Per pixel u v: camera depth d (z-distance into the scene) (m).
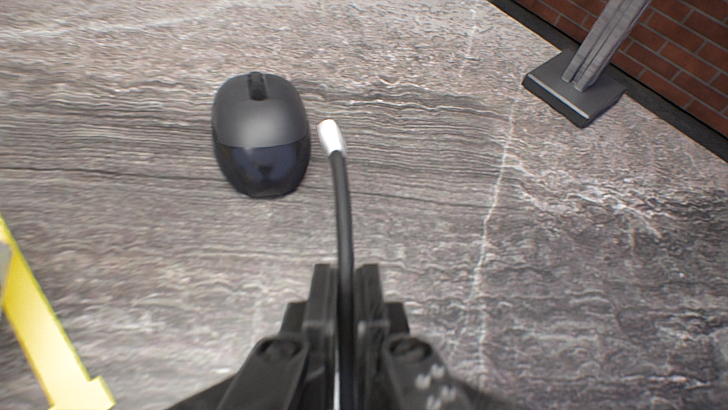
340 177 0.142
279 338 0.099
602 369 0.235
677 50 1.631
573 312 0.252
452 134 0.319
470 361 0.229
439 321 0.239
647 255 0.281
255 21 0.364
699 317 0.260
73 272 0.230
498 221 0.281
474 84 0.353
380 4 0.399
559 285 0.261
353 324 0.134
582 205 0.297
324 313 0.104
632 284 0.267
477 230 0.275
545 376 0.230
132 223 0.249
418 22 0.391
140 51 0.327
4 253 0.223
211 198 0.265
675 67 1.663
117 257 0.237
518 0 1.991
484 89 0.351
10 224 0.240
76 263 0.233
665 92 1.732
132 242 0.243
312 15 0.378
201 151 0.283
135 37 0.335
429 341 0.098
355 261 0.253
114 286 0.228
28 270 0.227
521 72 0.369
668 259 0.281
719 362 0.246
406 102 0.332
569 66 0.342
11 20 0.329
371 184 0.285
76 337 0.212
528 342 0.239
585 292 0.260
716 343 0.252
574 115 0.337
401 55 0.362
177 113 0.298
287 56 0.344
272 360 0.090
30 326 0.212
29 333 0.211
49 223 0.243
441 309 0.243
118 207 0.254
